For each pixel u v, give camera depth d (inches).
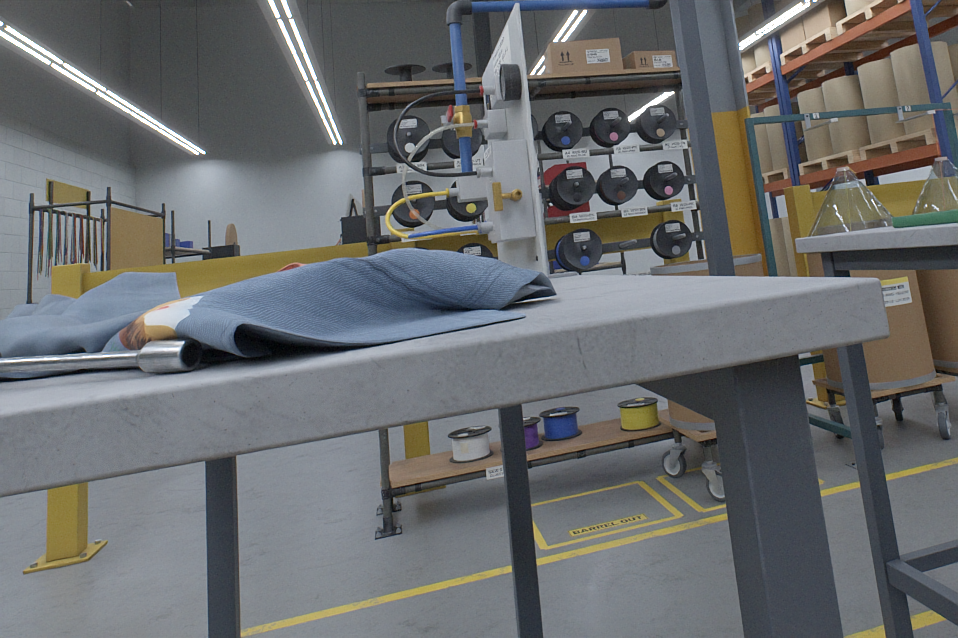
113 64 499.08
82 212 424.39
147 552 110.07
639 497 107.39
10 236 342.48
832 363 121.21
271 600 87.72
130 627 85.12
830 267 65.07
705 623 70.29
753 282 19.49
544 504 109.49
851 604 70.40
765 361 16.42
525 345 14.03
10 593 100.36
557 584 82.51
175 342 14.31
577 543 93.37
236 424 12.54
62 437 11.89
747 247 153.33
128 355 14.54
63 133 414.28
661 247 131.03
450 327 15.93
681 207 126.75
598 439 116.22
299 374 12.95
